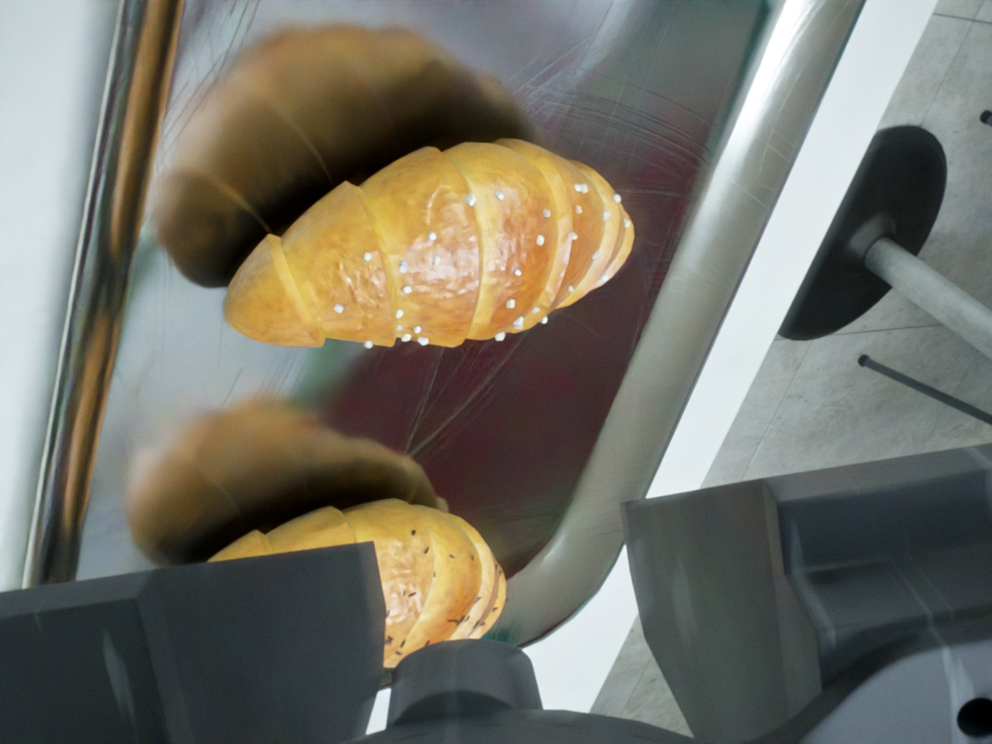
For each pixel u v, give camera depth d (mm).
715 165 496
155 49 337
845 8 465
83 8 331
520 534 564
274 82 370
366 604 173
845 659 99
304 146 388
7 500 406
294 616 147
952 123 2323
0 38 323
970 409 2493
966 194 2485
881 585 104
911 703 97
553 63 423
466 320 392
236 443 441
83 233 344
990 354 2134
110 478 419
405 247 376
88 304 358
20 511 411
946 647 96
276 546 449
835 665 99
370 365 455
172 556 454
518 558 574
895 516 108
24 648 110
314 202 401
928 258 2541
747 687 130
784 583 110
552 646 642
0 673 110
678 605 153
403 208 377
